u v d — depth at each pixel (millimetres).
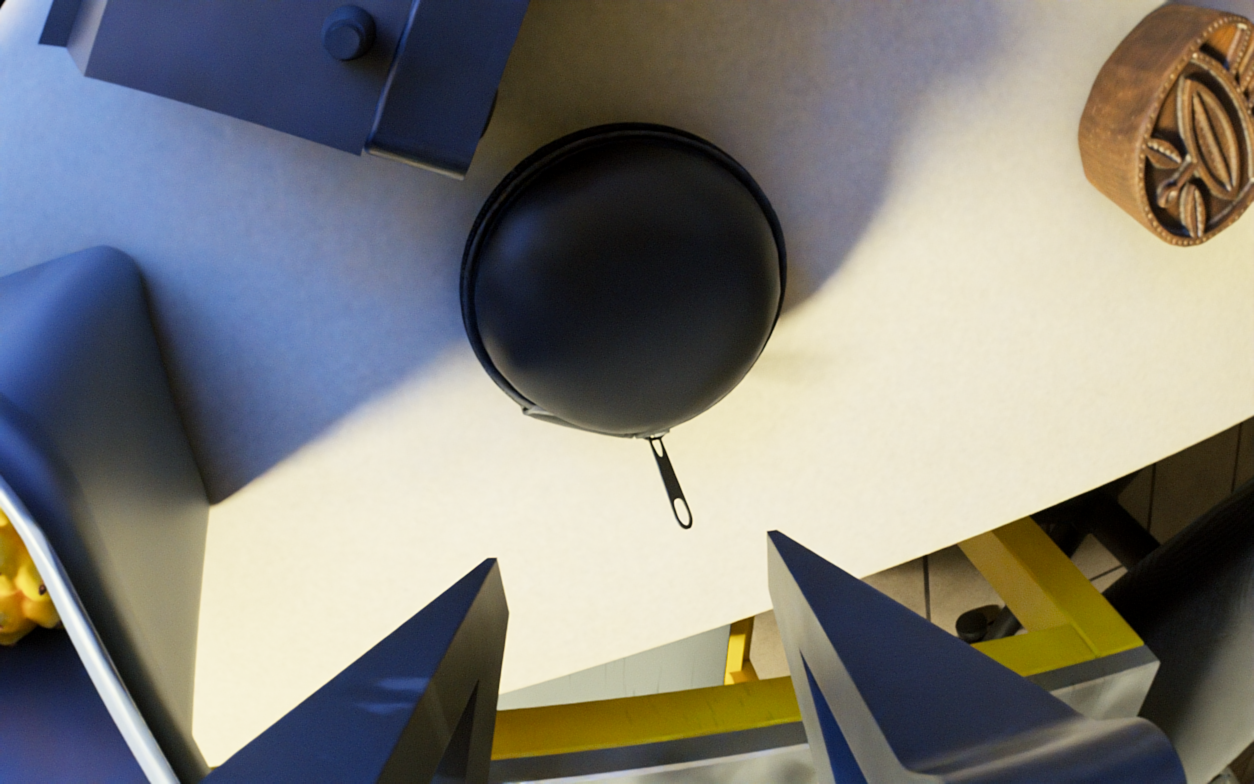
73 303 178
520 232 213
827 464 297
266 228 231
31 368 146
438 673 106
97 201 217
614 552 295
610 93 234
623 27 228
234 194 225
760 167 251
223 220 227
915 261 272
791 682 408
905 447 300
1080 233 280
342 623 287
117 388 188
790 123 247
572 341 223
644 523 292
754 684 407
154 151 215
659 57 233
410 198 236
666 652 886
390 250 241
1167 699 832
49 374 150
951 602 1387
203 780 85
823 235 263
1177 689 829
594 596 301
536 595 296
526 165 218
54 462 119
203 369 243
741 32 234
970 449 306
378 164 230
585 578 297
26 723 188
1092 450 319
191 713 183
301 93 150
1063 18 247
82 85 202
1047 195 271
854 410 290
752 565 308
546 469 277
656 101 238
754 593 313
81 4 158
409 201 236
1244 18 218
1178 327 305
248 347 243
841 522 308
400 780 92
